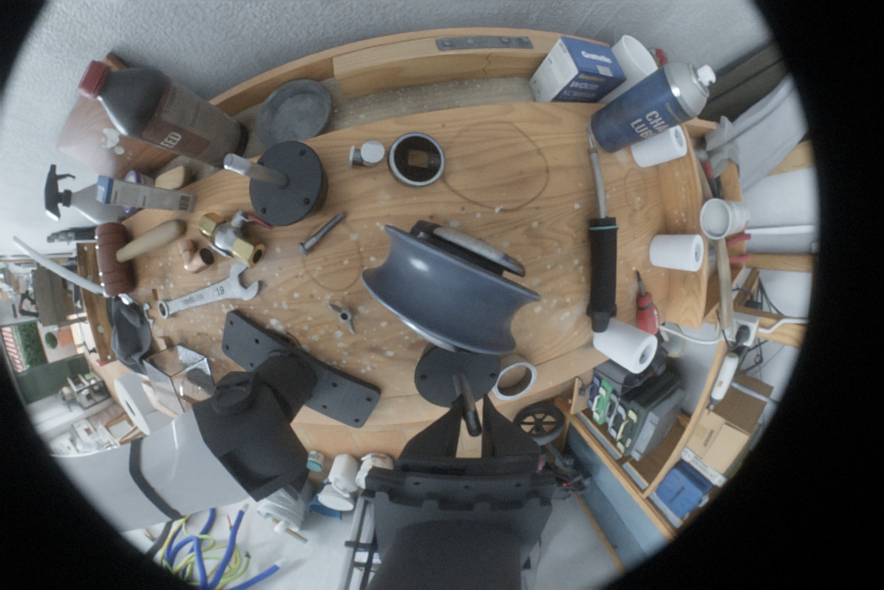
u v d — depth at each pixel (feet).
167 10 0.323
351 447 3.453
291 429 0.408
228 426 0.280
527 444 0.224
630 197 0.697
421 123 0.753
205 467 0.189
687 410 0.989
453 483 0.175
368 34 0.857
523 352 0.704
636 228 0.691
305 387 0.628
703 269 0.441
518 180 0.729
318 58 0.794
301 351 0.738
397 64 0.744
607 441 1.777
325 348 0.742
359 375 0.732
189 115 0.563
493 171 0.735
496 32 0.760
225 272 0.774
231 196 0.783
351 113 0.924
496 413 0.346
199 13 0.423
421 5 0.720
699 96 0.218
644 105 0.410
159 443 0.173
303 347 0.745
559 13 0.692
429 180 0.691
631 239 0.691
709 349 1.028
